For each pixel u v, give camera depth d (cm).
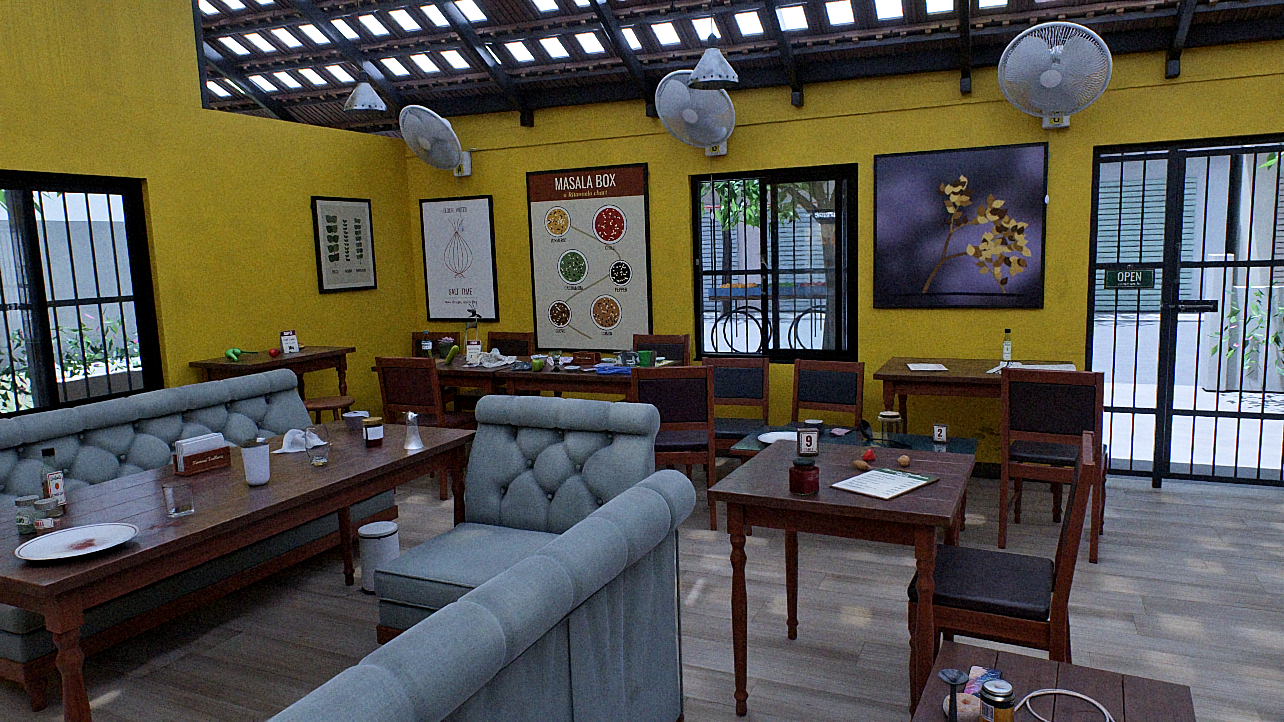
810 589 356.7
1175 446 572.8
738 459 576.4
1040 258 481.2
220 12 582.2
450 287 660.1
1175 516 432.3
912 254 510.4
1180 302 464.0
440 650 126.8
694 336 584.9
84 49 437.0
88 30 438.6
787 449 297.2
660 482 208.0
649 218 582.7
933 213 502.2
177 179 486.5
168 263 482.7
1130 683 191.0
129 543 220.3
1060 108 443.6
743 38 506.9
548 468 320.2
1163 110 448.4
